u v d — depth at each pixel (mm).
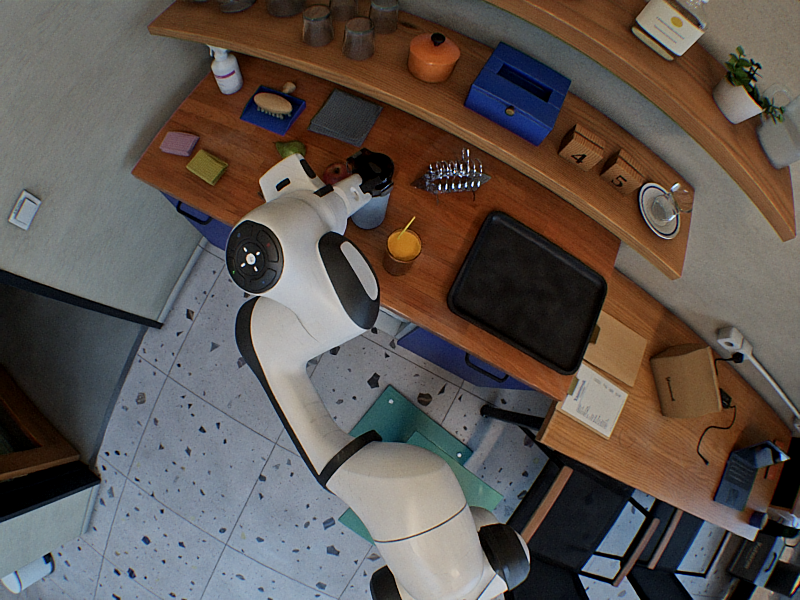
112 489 1653
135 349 1748
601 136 662
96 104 721
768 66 286
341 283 419
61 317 1719
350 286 422
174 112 1068
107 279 1194
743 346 1005
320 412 483
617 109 639
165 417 1731
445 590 366
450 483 406
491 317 966
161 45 799
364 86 635
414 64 603
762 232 614
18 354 1659
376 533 393
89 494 1561
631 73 341
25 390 1644
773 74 290
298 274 391
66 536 1368
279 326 444
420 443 1127
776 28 202
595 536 1408
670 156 654
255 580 1678
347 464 419
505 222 992
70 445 1628
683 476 1152
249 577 1677
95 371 1714
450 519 384
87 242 995
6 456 1080
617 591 1816
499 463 1845
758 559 1616
